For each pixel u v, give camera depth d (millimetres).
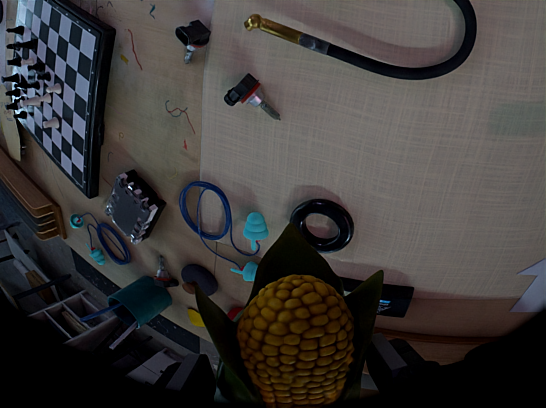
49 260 2355
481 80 303
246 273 368
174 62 450
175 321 461
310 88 374
